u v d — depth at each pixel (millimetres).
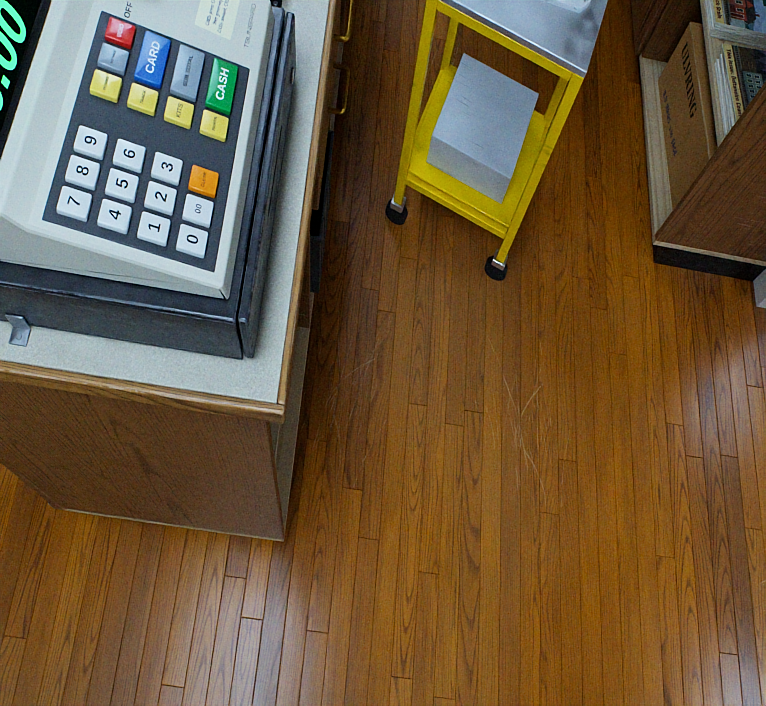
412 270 2037
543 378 1973
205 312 807
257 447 1060
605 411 1963
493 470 1863
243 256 837
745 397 2034
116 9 847
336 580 1719
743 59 1775
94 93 799
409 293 2011
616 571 1814
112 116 802
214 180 818
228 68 872
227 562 1702
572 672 1716
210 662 1624
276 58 944
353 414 1867
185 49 857
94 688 1575
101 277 799
